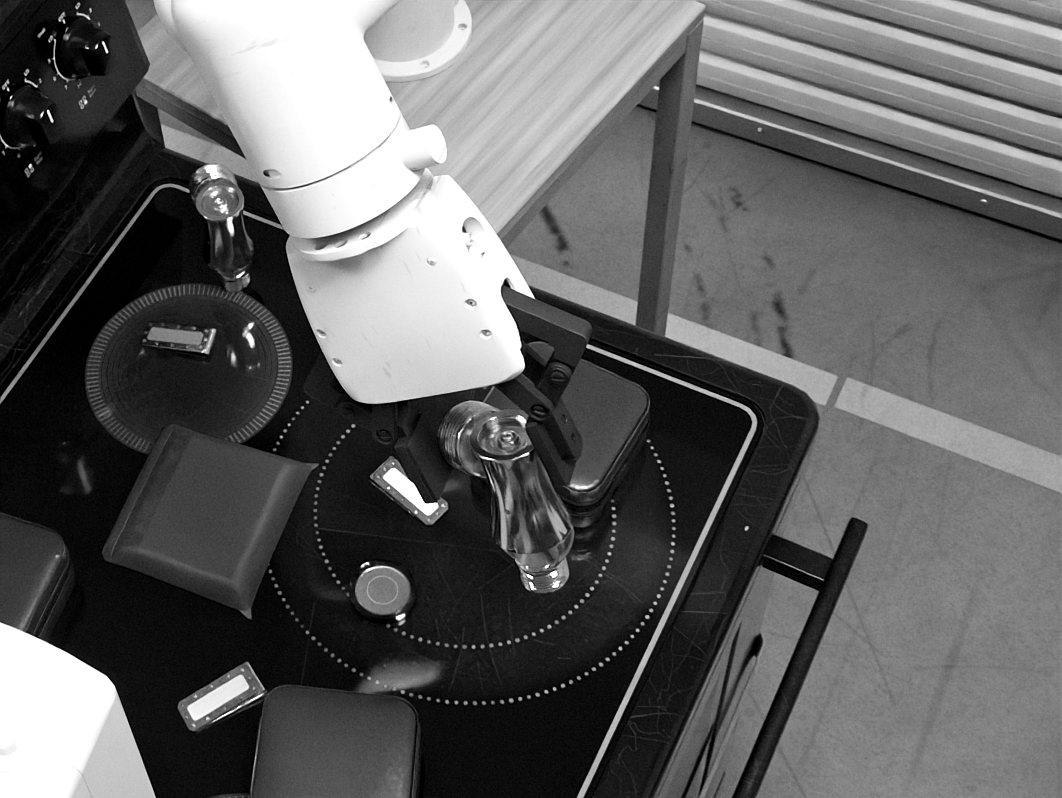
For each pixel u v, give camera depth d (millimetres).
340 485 1337
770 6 2424
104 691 1014
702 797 1584
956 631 2112
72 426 1407
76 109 1421
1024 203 2404
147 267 1495
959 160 2435
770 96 2543
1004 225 2456
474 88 1586
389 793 1134
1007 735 2028
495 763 1187
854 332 2388
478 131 1555
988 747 2023
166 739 1233
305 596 1284
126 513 1343
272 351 1422
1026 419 2269
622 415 1278
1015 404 2285
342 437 1362
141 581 1313
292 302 1449
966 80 2331
